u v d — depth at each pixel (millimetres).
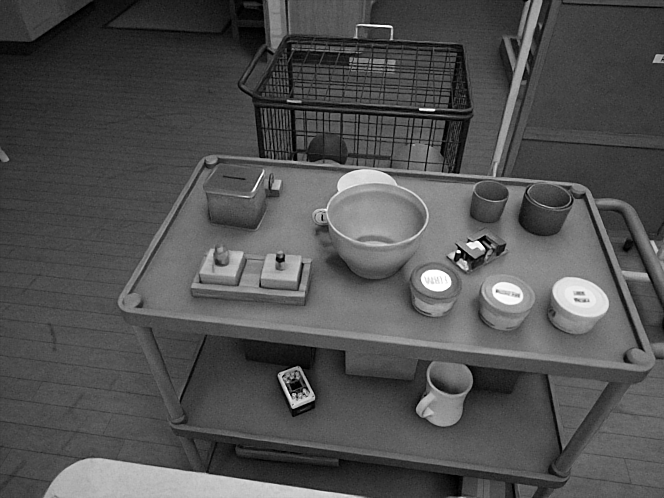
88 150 2742
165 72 3462
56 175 2570
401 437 1023
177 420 1024
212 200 907
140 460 1499
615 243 2190
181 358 1761
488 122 2956
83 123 2955
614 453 1512
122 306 788
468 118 1364
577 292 758
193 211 979
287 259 821
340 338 748
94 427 1575
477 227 943
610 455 1508
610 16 1399
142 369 1729
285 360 1132
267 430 1035
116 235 2234
